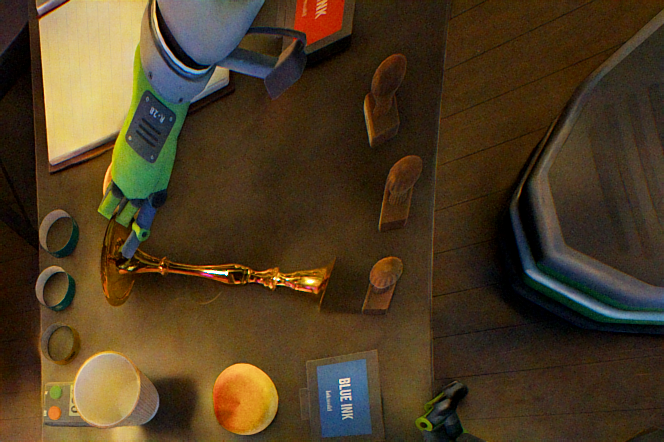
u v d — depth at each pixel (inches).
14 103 69.53
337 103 23.47
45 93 30.12
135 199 18.99
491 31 53.58
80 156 29.29
